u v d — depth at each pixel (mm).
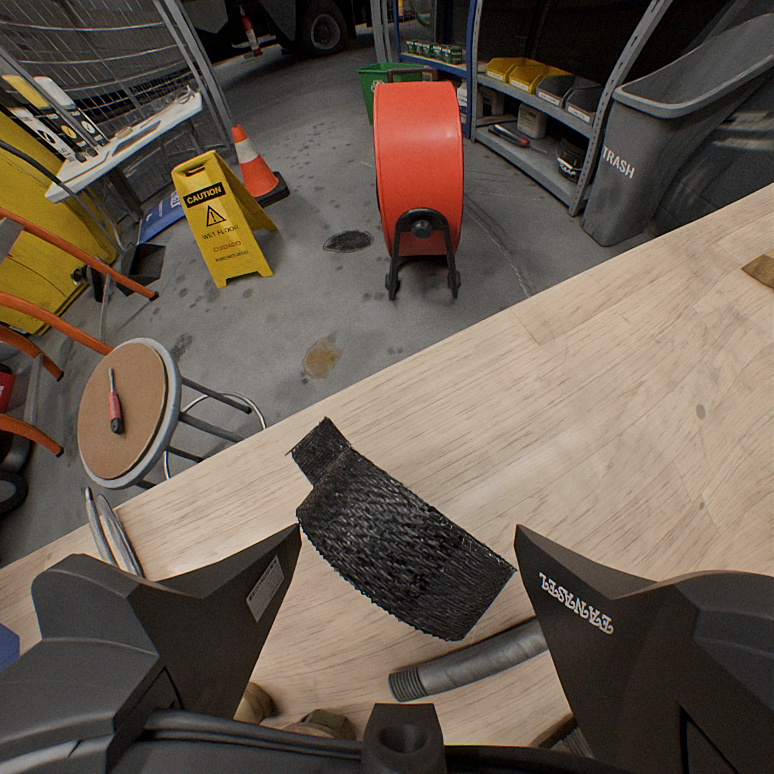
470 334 214
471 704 125
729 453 155
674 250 229
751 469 148
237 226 1247
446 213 869
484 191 1558
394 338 1259
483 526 168
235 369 1287
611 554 151
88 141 1278
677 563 137
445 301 1302
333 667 144
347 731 115
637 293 214
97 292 1472
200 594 62
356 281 1392
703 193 928
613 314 209
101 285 1468
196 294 1491
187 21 1163
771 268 198
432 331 1253
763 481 144
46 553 178
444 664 128
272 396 1219
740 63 765
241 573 76
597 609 58
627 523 156
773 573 126
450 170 772
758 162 797
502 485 175
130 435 539
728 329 192
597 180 1119
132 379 590
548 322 211
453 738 115
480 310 1268
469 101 1526
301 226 1585
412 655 144
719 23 787
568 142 1225
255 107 2617
